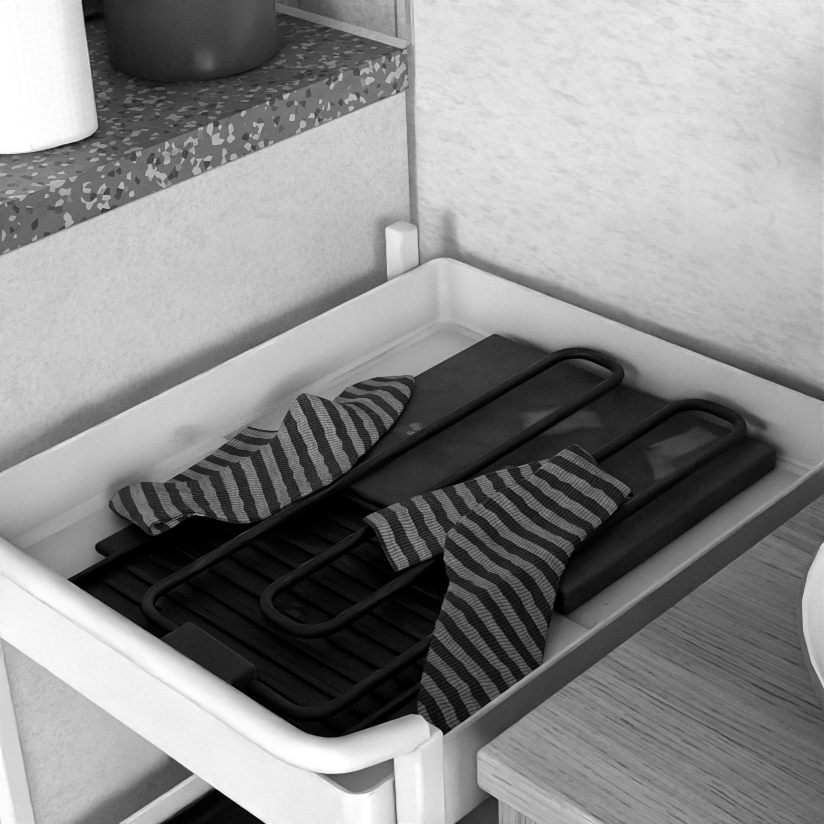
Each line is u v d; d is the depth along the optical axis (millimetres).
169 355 1222
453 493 1094
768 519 1034
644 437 1164
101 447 1138
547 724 831
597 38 1170
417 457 1154
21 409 1145
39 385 1149
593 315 1231
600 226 1234
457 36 1258
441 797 848
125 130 1173
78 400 1177
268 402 1235
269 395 1233
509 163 1271
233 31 1233
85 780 1303
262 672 988
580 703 843
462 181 1312
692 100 1136
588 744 819
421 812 841
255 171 1222
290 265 1277
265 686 964
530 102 1234
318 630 1001
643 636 883
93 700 989
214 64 1238
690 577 990
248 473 1139
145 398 1219
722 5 1091
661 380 1210
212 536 1105
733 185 1139
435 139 1315
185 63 1234
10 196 1090
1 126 1135
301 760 786
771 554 937
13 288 1109
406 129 1316
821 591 766
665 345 1194
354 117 1273
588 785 796
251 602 1046
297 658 1001
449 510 1078
